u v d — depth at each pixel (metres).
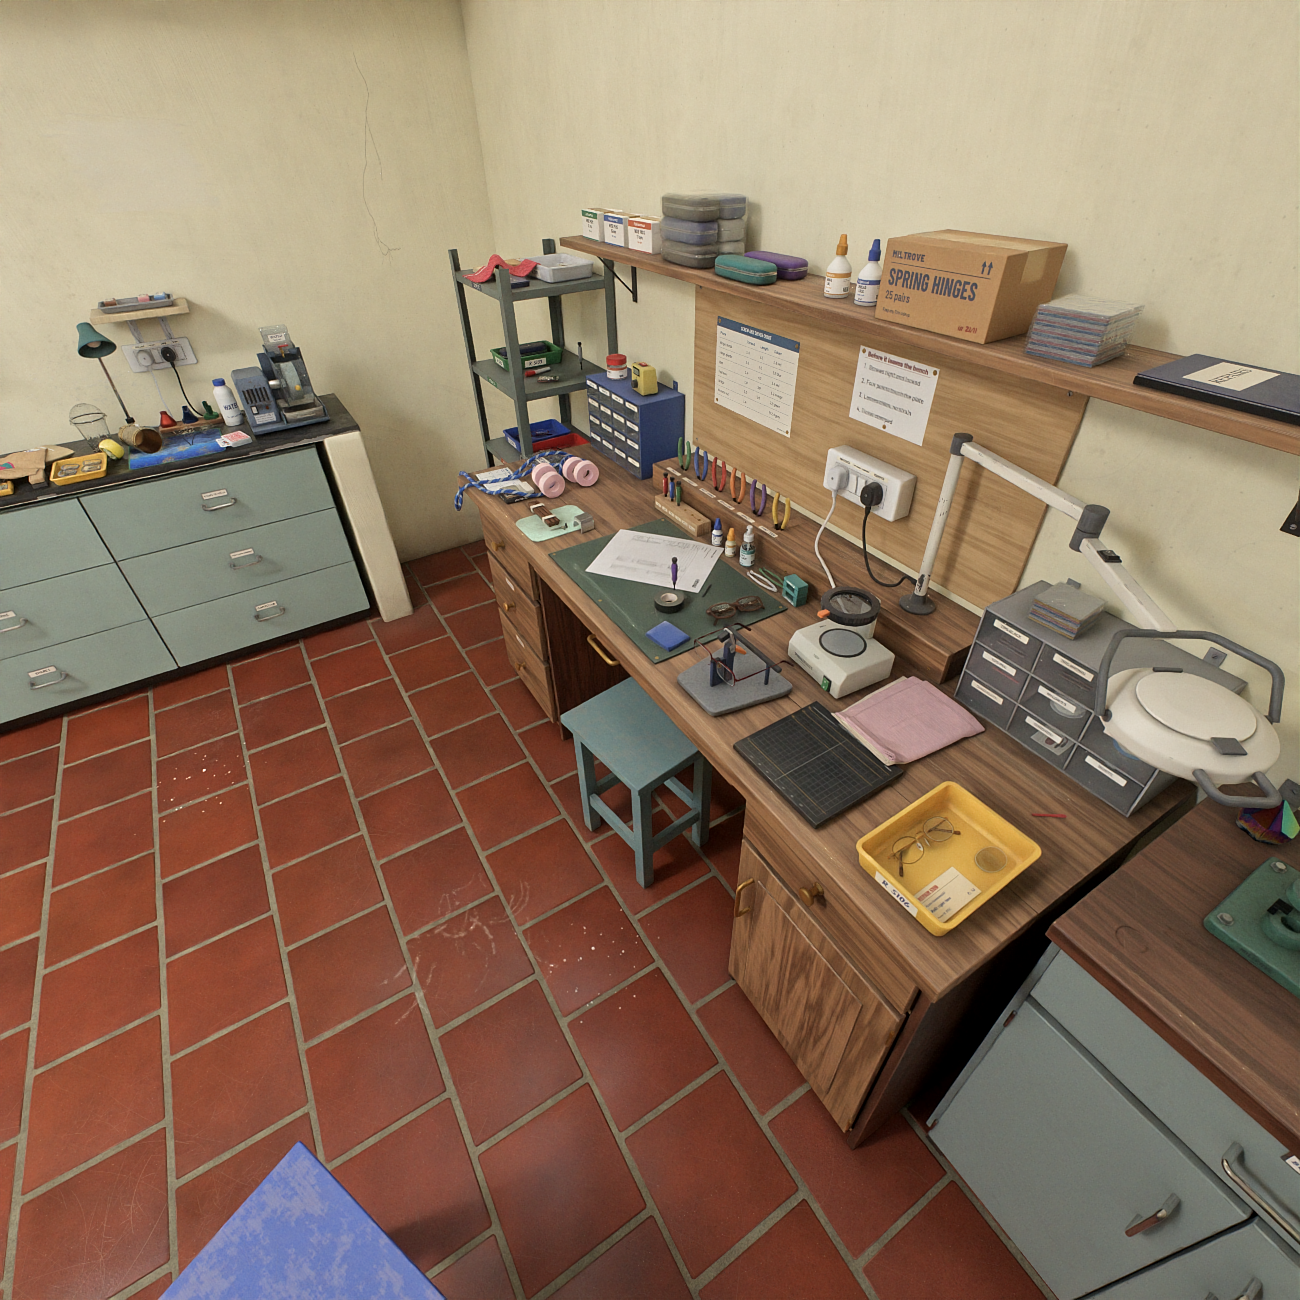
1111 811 1.032
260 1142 1.399
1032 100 0.939
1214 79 0.777
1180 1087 0.776
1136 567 1.033
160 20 1.928
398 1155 1.376
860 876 0.955
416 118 2.347
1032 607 1.068
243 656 2.664
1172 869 0.886
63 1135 1.417
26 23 1.809
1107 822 1.016
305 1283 0.894
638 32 1.567
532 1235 1.274
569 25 1.782
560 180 2.090
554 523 1.765
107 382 2.286
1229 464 0.890
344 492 2.454
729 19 1.333
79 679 2.344
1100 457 1.023
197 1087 1.481
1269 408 0.708
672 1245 1.259
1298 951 0.780
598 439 2.133
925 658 1.267
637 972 1.658
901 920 0.902
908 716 1.182
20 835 2.017
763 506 1.618
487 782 2.136
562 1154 1.371
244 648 2.651
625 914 1.777
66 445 2.292
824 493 1.543
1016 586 1.212
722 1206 1.301
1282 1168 0.703
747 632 1.402
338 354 2.601
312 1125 1.422
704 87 1.451
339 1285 0.892
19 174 1.942
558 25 1.824
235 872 1.902
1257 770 0.673
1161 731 0.701
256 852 1.952
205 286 2.288
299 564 2.532
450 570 3.130
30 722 2.389
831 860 0.976
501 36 2.097
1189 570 0.972
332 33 2.126
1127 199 0.886
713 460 1.727
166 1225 1.298
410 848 1.953
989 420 1.140
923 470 1.290
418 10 2.203
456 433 3.003
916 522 1.346
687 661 1.333
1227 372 0.793
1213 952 0.799
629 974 1.653
